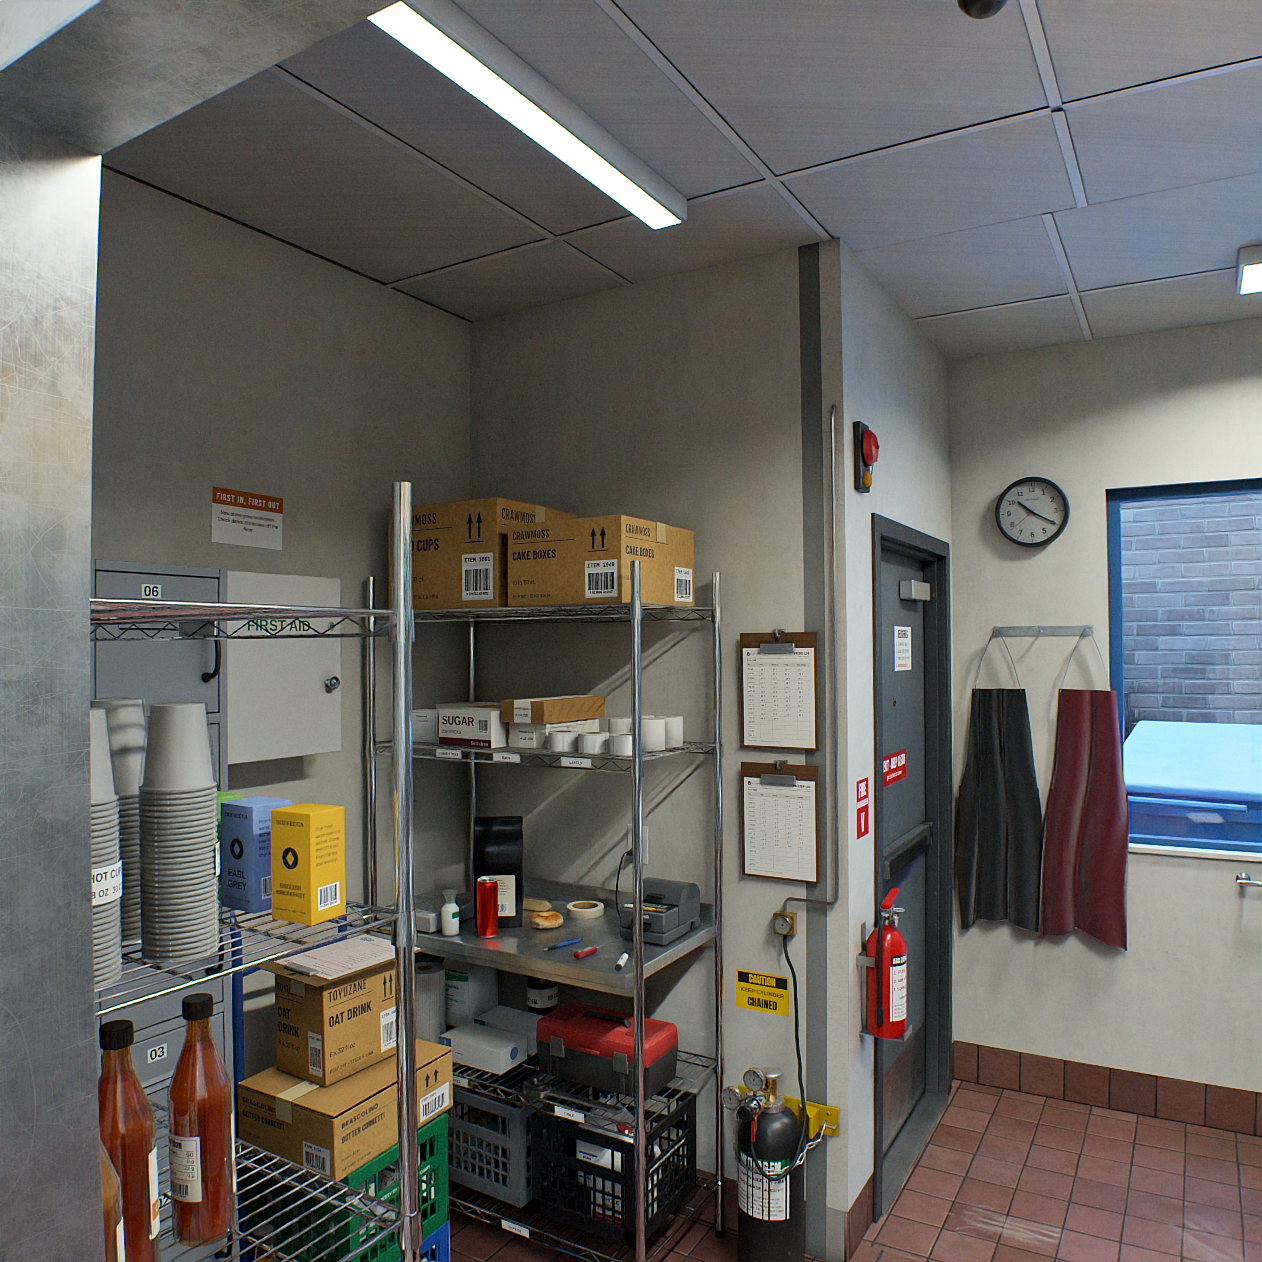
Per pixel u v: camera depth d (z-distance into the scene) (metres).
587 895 2.902
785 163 2.149
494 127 1.987
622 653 2.885
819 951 2.554
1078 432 3.420
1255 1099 3.096
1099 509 3.382
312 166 2.134
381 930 1.204
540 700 2.565
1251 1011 3.109
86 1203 0.721
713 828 2.722
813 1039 2.559
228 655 2.213
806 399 2.592
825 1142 2.536
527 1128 2.914
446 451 3.102
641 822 2.284
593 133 1.952
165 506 2.239
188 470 2.293
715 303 2.737
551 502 3.027
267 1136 2.050
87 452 0.740
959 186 2.251
